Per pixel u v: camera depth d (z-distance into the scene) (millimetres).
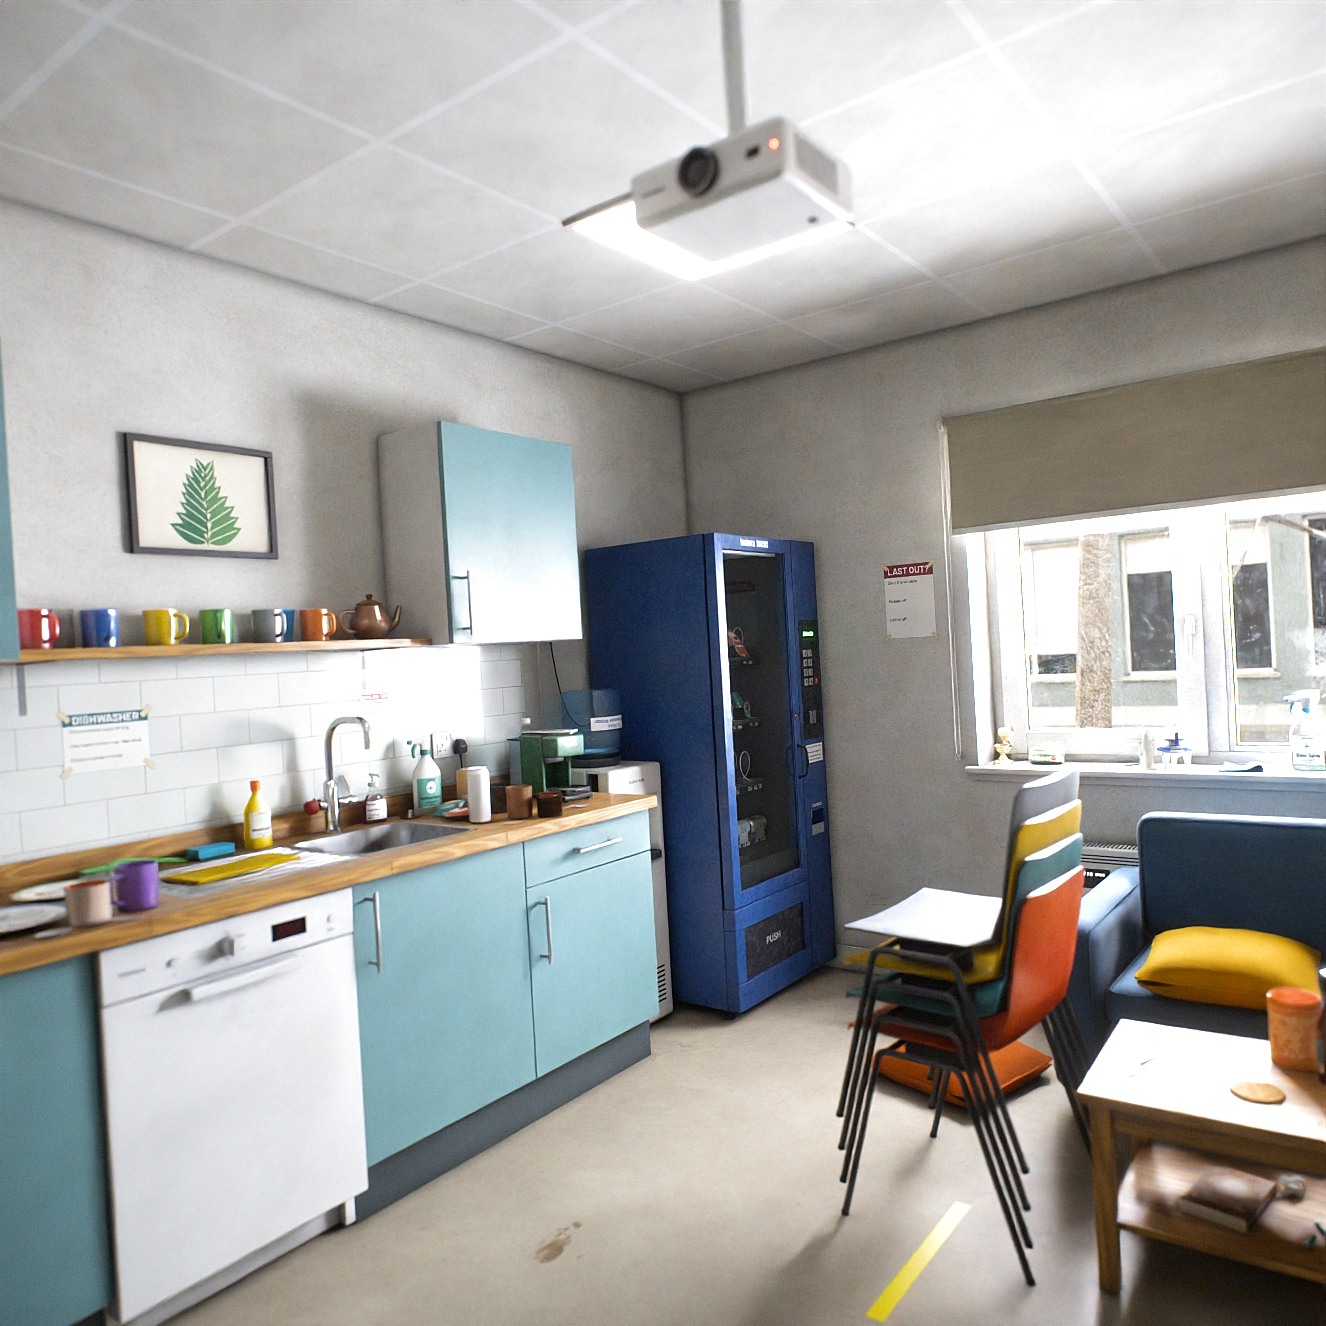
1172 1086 2113
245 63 1967
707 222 1655
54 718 2494
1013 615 3993
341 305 3221
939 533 3970
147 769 2670
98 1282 1997
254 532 2942
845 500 4210
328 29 1877
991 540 4054
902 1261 2254
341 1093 2436
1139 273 3424
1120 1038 2373
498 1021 2868
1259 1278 2128
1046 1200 2464
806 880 4120
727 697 3708
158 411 2739
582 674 4069
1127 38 2049
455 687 3526
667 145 2378
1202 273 3382
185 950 2143
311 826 3039
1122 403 3500
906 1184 2571
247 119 2166
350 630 3056
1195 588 3600
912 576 4044
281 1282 2305
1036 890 2257
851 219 2854
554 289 3269
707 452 4620
